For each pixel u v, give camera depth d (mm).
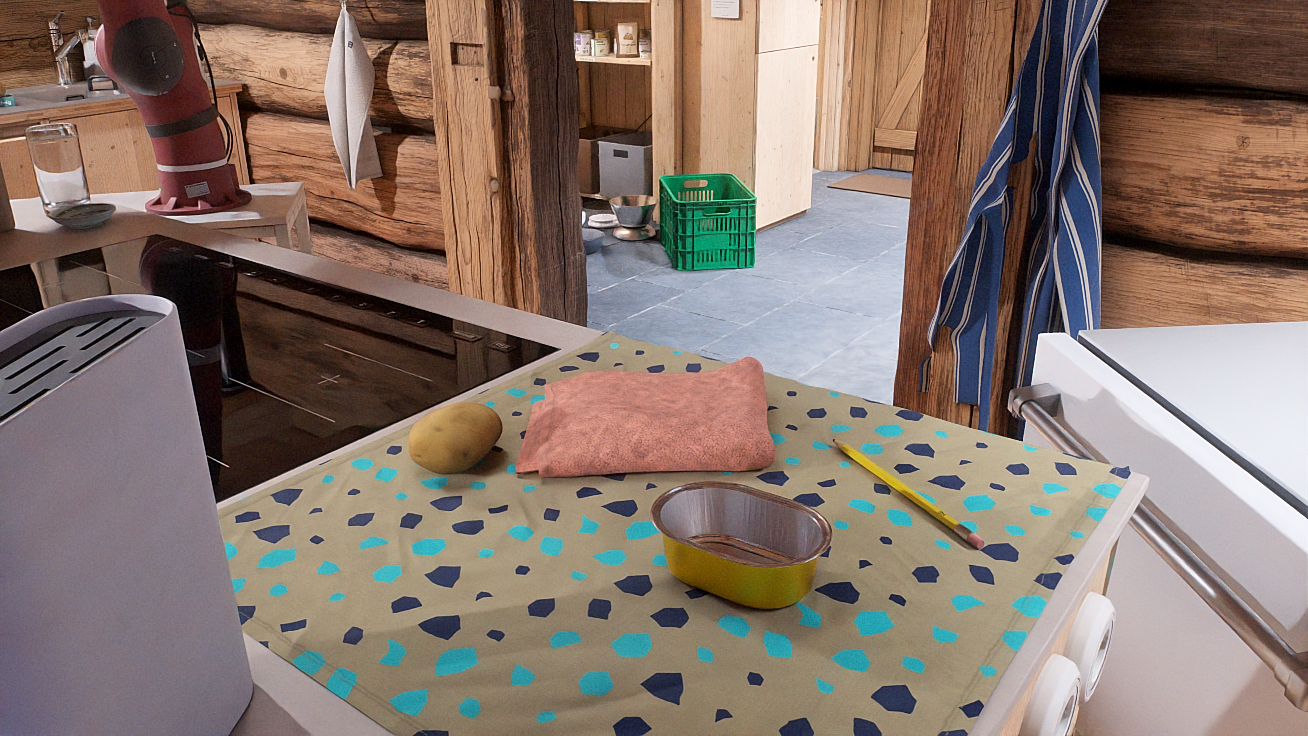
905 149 6186
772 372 3336
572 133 2651
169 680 467
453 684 563
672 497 676
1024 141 1767
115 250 1408
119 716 428
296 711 544
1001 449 816
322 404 916
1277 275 1649
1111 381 1060
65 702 396
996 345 1921
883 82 6134
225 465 808
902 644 590
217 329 1102
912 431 849
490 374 976
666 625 610
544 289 2706
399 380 965
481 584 651
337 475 790
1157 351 1133
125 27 1718
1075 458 799
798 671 569
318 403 918
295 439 850
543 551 686
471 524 721
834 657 580
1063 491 752
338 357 1021
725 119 4778
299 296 1205
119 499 426
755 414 799
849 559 673
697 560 629
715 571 624
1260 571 811
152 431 450
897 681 560
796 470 788
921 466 791
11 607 370
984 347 1932
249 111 3384
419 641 598
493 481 779
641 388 859
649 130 5514
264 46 3193
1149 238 1768
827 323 3760
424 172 2861
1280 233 1620
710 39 4691
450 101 2618
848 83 6092
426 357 1019
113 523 422
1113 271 1805
